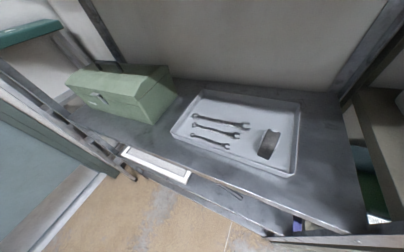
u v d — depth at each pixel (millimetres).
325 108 443
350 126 548
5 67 480
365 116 363
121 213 1157
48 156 1046
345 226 254
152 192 1232
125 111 526
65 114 658
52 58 807
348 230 250
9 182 900
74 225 1155
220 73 620
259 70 536
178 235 994
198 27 513
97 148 1127
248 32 458
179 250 939
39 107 749
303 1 356
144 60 764
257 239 911
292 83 520
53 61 813
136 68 506
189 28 530
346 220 259
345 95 470
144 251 966
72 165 1204
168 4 498
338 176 310
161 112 545
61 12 759
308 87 506
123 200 1227
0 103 675
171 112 557
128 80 449
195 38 549
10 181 903
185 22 519
